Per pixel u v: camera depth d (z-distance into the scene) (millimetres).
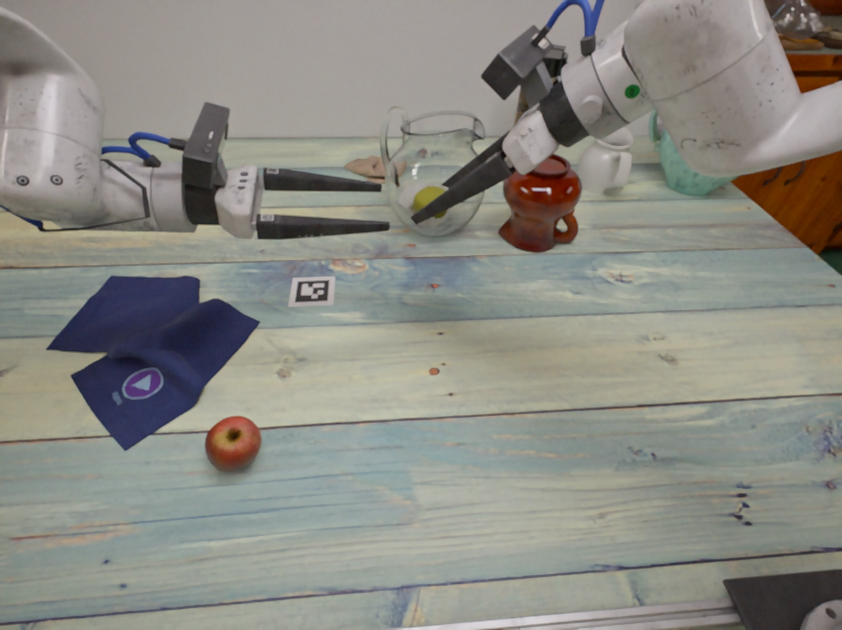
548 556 466
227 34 1024
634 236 903
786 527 494
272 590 437
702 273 821
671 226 934
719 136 294
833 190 1856
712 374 649
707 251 872
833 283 810
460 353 665
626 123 393
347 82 1116
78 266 787
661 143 1009
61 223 431
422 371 638
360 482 518
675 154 969
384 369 639
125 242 841
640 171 1113
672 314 739
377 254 836
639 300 762
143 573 445
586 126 392
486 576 451
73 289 743
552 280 795
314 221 475
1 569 444
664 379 640
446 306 738
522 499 509
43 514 483
